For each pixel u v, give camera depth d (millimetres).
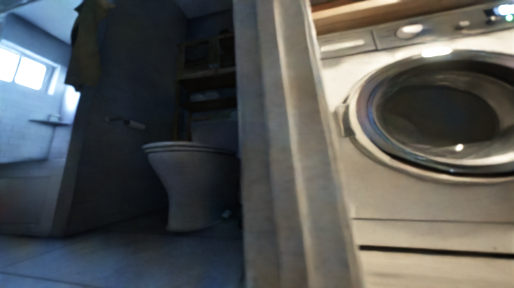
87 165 768
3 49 1724
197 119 1494
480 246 426
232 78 1372
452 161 452
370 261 426
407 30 564
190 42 1450
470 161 447
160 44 1366
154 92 1237
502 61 469
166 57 1422
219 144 1224
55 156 1836
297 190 233
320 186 237
